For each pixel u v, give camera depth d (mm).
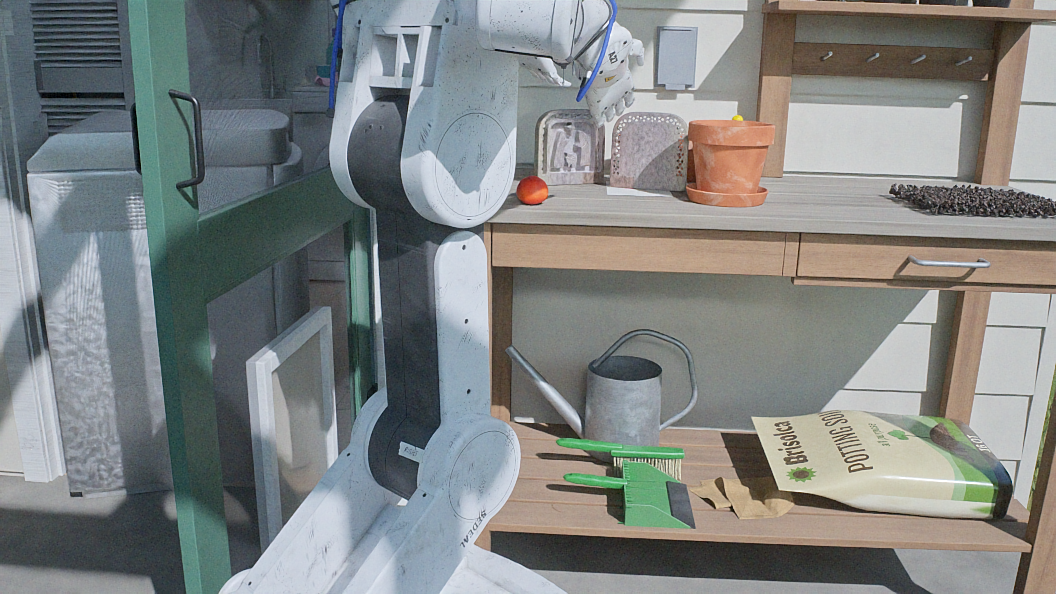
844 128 2011
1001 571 2053
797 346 2159
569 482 1910
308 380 2436
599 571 2052
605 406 1978
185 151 1248
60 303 2145
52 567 2009
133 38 1136
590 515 1775
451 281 1127
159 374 2264
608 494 1861
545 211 1536
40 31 4221
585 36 1089
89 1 4166
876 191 1827
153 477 2330
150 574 1997
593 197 1679
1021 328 2109
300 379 2393
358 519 1268
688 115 2030
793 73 1947
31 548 2082
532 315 2190
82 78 4266
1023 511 1798
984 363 2134
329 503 1223
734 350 2173
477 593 1458
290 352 1678
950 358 2100
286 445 2437
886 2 1796
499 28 842
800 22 1958
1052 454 1615
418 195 1042
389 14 1082
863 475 1748
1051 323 2090
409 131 1033
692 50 1972
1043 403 2146
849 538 1697
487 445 1188
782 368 2174
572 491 1871
